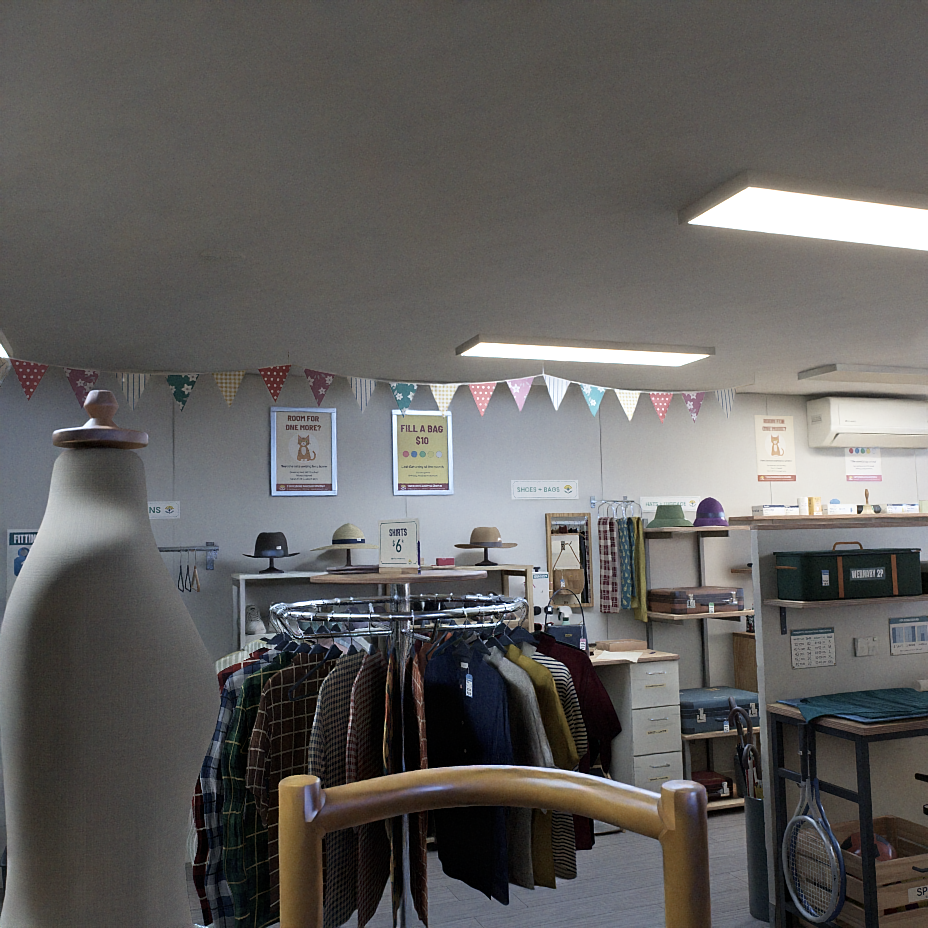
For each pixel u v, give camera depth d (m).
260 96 1.807
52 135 1.955
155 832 0.911
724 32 1.617
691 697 5.070
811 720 3.292
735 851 4.388
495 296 3.338
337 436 4.856
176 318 3.545
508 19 1.560
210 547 4.288
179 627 0.934
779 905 3.474
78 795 0.868
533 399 5.267
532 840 2.424
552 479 5.266
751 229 2.564
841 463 5.989
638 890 3.935
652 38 1.631
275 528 4.706
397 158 2.115
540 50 1.662
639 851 4.421
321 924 1.705
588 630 5.265
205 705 0.949
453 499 5.050
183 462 4.577
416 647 3.007
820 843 3.174
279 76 1.732
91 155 2.059
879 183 2.340
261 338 3.923
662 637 5.427
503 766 1.903
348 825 1.755
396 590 2.773
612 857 4.347
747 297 3.439
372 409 4.934
